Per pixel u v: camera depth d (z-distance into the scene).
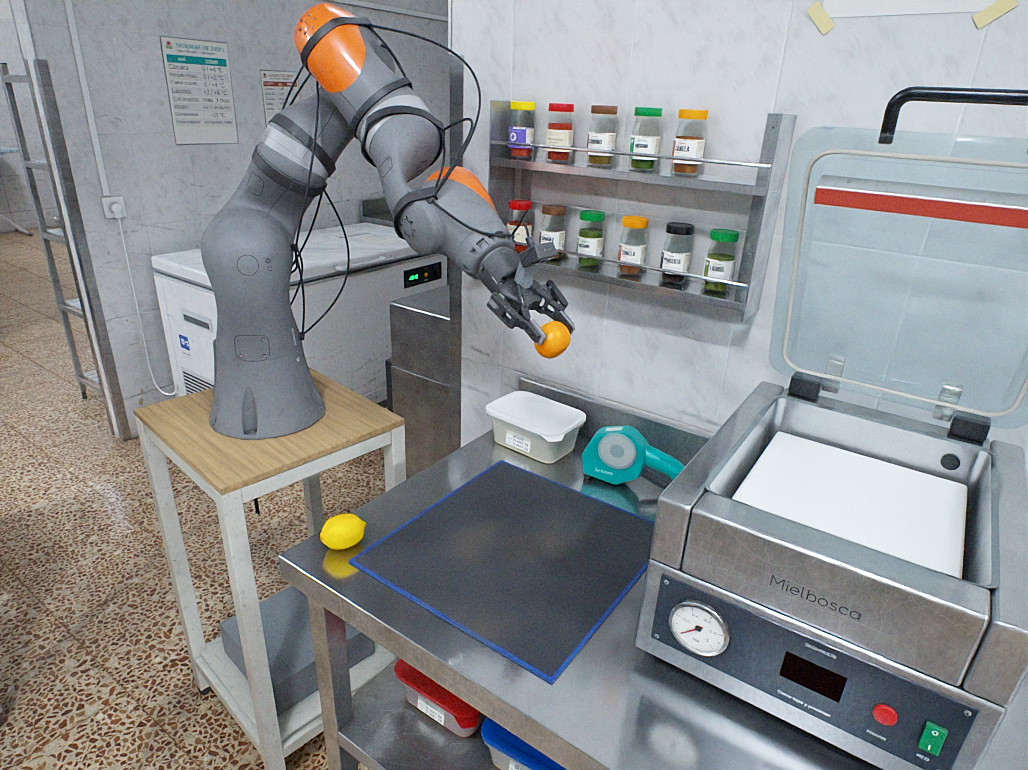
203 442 1.298
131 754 1.585
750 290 1.019
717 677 0.758
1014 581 0.612
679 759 0.700
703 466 0.788
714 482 0.769
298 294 2.700
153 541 2.337
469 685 0.792
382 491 2.698
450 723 1.119
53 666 1.814
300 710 1.554
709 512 0.699
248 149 3.095
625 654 0.833
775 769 0.693
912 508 0.813
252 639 1.309
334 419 1.414
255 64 3.009
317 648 1.060
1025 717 0.765
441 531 1.049
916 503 0.824
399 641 0.855
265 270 1.199
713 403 1.200
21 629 1.932
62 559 2.226
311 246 3.046
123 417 2.947
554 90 1.189
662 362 1.235
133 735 1.632
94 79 2.496
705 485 0.748
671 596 0.756
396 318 1.846
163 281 2.757
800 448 0.947
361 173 3.692
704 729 0.736
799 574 0.657
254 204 1.255
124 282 2.794
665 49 1.053
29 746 1.590
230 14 2.852
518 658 0.816
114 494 2.594
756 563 0.681
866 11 0.881
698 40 1.019
